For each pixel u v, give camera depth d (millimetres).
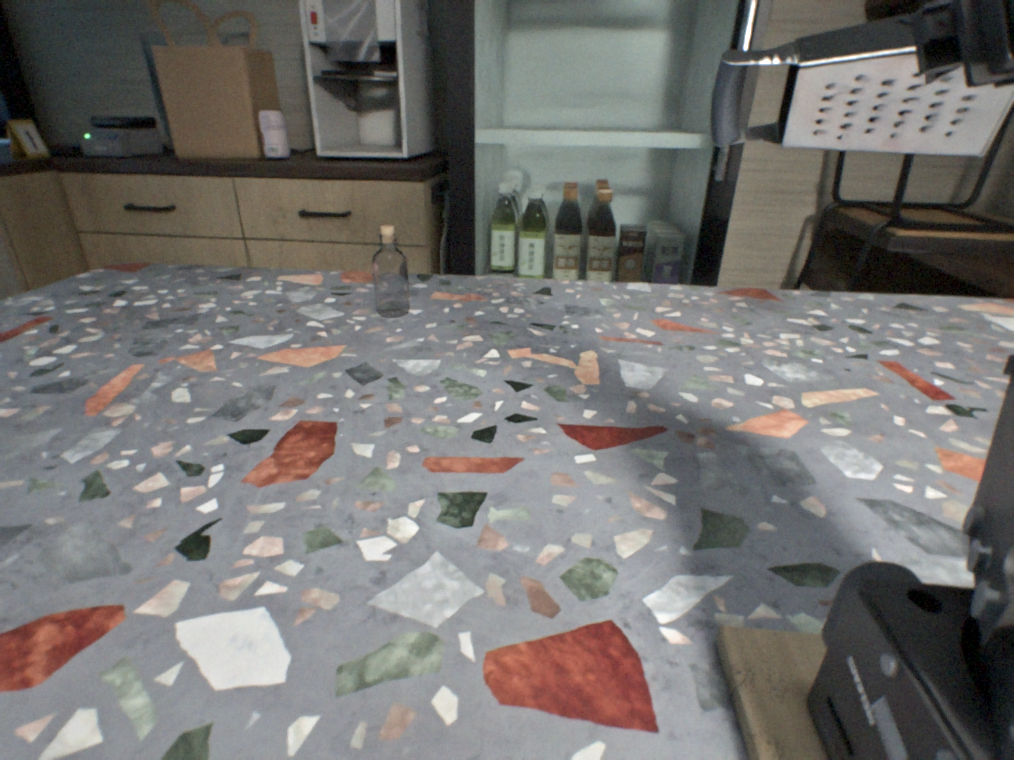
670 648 251
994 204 1603
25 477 358
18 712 219
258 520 324
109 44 1749
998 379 512
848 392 485
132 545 304
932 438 417
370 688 231
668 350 565
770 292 753
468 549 306
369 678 235
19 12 1744
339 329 606
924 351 571
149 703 224
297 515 329
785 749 199
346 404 453
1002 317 662
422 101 1500
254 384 483
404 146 1400
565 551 306
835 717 193
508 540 313
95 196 1448
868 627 176
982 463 388
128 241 1492
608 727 218
